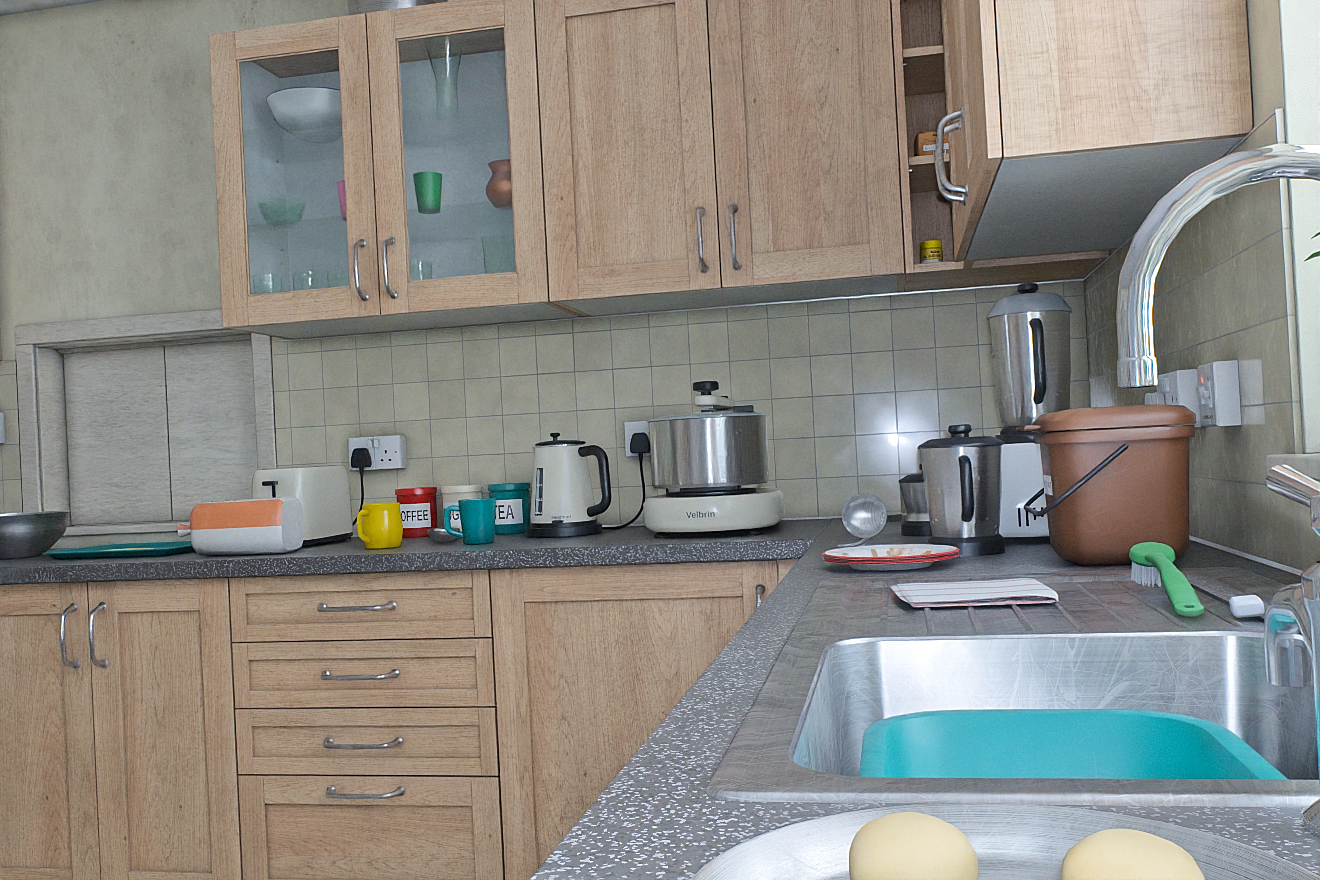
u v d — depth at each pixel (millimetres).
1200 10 1451
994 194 1724
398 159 2714
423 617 2432
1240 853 427
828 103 2521
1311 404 1319
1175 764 891
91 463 3355
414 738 2436
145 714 2564
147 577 2511
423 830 2432
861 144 2506
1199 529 1775
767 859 459
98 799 2578
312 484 2781
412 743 2437
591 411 2943
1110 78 1472
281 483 2755
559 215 2635
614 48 2617
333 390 3086
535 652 2382
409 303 2708
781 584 1500
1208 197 769
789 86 2538
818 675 889
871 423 2802
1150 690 986
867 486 2804
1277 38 1340
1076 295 2707
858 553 1697
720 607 2305
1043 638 1006
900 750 927
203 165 3174
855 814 489
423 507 2914
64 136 3262
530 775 2376
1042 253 2305
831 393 2822
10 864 2633
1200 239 1682
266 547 2542
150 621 2562
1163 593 1267
